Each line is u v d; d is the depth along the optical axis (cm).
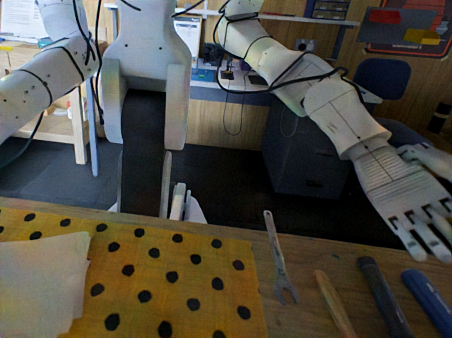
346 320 31.5
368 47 187.3
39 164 192.4
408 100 198.7
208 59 182.7
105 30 200.6
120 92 60.5
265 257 39.5
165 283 34.8
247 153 225.1
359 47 188.0
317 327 31.5
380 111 204.1
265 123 218.0
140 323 30.3
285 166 163.1
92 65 54.7
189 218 106.7
